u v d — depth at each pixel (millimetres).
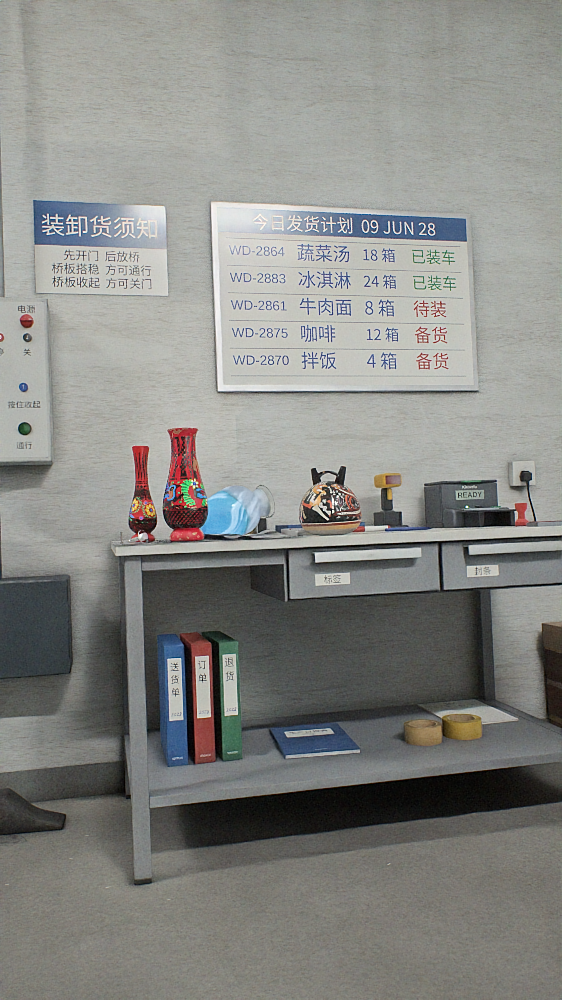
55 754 2529
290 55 2793
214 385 2687
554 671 2828
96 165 2634
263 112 2764
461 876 1878
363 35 2855
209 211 2708
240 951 1586
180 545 1933
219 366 2677
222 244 2696
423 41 2903
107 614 2581
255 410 2713
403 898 1781
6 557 2523
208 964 1544
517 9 2991
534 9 3006
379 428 2805
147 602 2610
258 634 2683
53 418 2571
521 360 2933
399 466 2815
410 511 2816
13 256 2566
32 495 2547
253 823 2260
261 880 1898
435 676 2810
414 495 2822
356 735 2390
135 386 2631
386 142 2856
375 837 2127
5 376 2420
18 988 1488
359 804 2377
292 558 2011
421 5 2908
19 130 2586
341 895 1806
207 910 1760
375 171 2842
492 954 1540
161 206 2671
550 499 2934
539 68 3000
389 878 1882
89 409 2596
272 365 2715
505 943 1578
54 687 2537
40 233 2584
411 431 2830
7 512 2529
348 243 2792
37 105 2602
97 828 2268
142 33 2685
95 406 2601
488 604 2789
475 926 1648
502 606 2875
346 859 1996
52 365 2577
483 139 2938
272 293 2726
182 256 2682
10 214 2569
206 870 1964
